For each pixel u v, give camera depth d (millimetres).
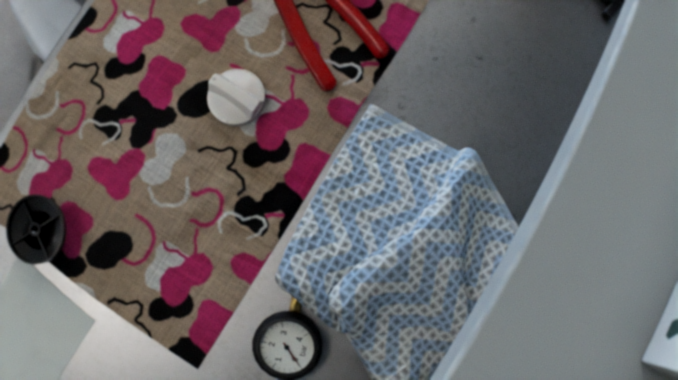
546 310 217
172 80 575
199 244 556
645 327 217
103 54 578
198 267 553
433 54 582
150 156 565
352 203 546
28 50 1509
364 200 548
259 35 581
